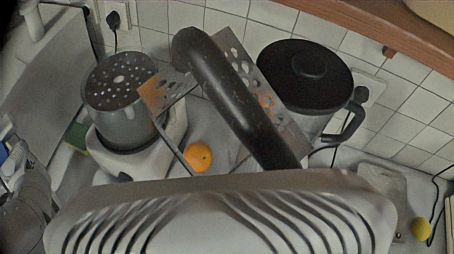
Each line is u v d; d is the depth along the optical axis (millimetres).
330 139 484
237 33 500
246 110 87
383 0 233
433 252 734
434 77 550
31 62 236
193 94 669
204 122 647
